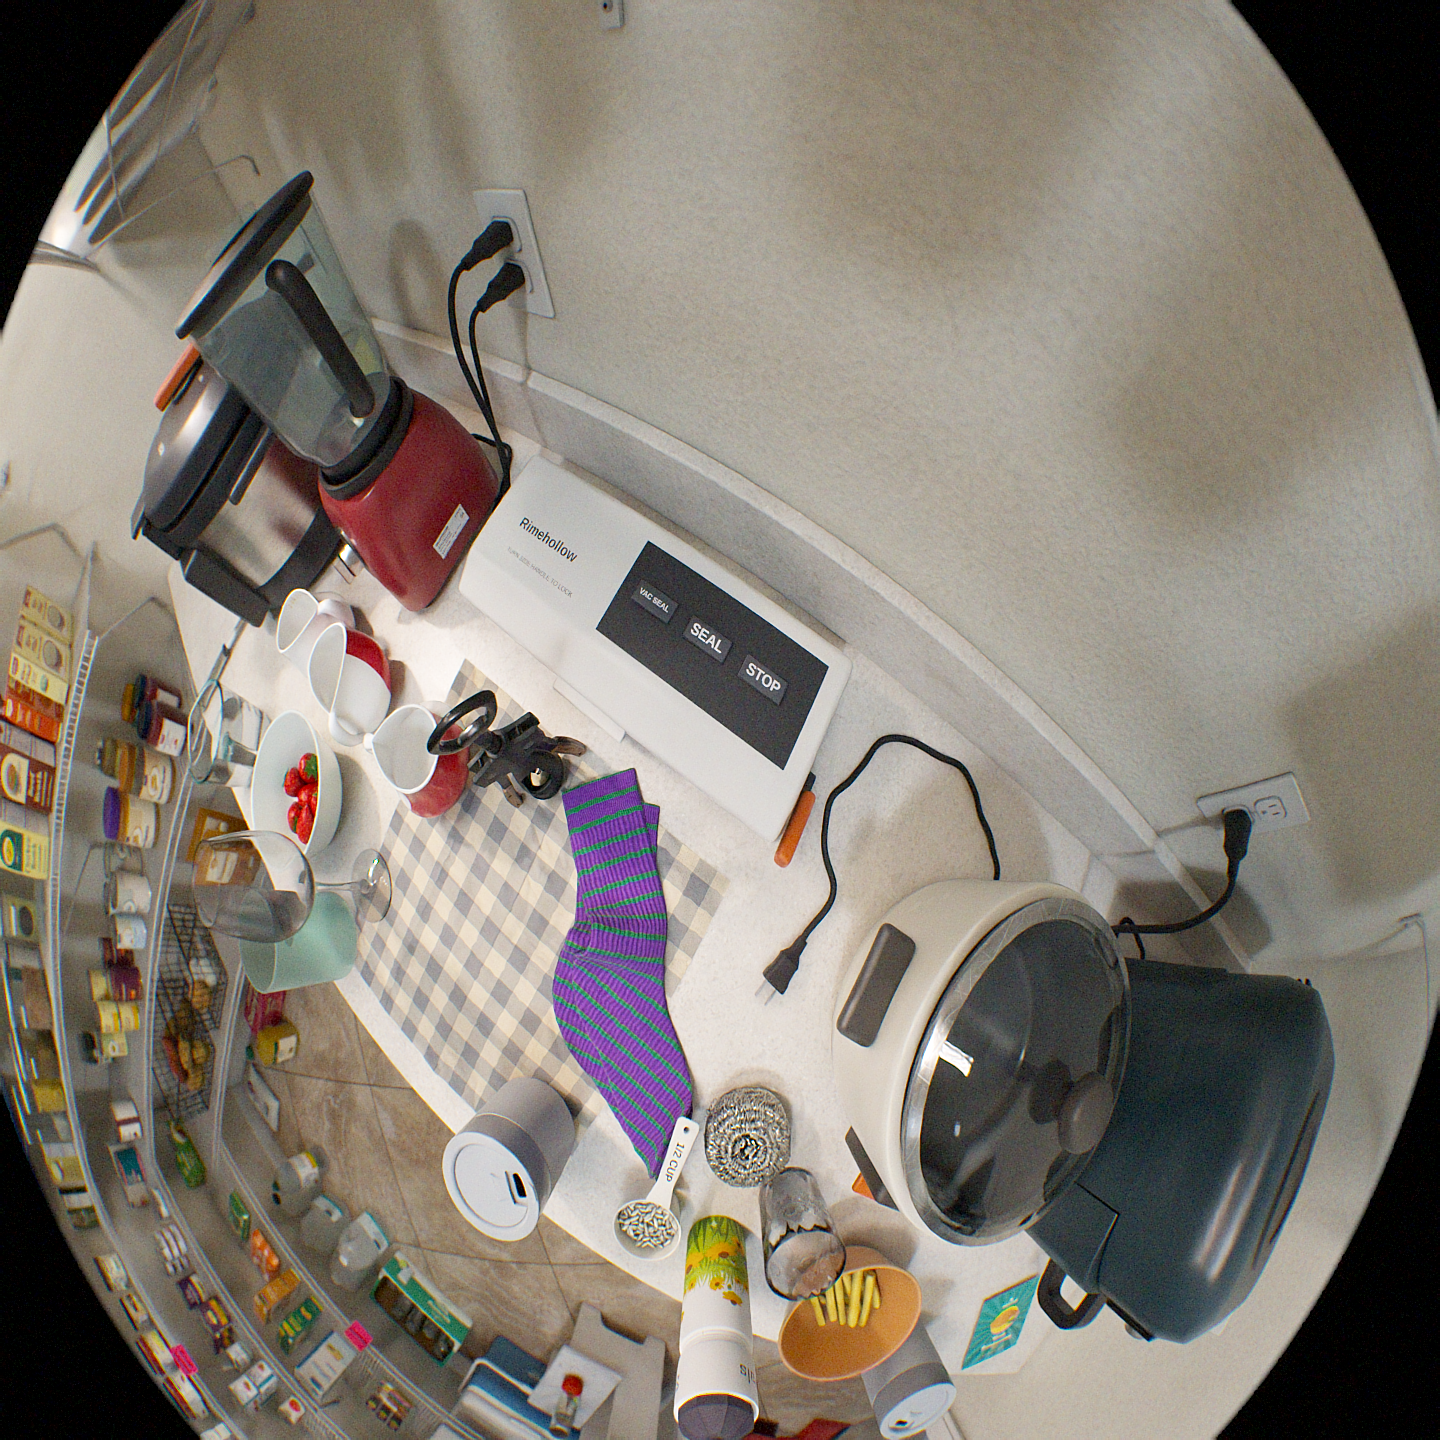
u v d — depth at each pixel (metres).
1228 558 0.125
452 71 0.138
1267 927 0.215
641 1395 0.669
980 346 0.173
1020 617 0.292
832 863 0.413
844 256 0.181
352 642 0.373
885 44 0.083
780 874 0.411
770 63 0.111
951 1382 0.178
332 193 0.259
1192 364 0.090
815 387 0.266
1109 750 0.305
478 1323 0.879
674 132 0.160
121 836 0.345
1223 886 0.261
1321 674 0.086
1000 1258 0.298
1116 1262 0.134
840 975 0.390
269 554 0.381
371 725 0.404
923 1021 0.229
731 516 0.411
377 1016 0.370
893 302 0.186
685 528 0.479
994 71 0.068
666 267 0.245
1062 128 0.068
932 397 0.217
